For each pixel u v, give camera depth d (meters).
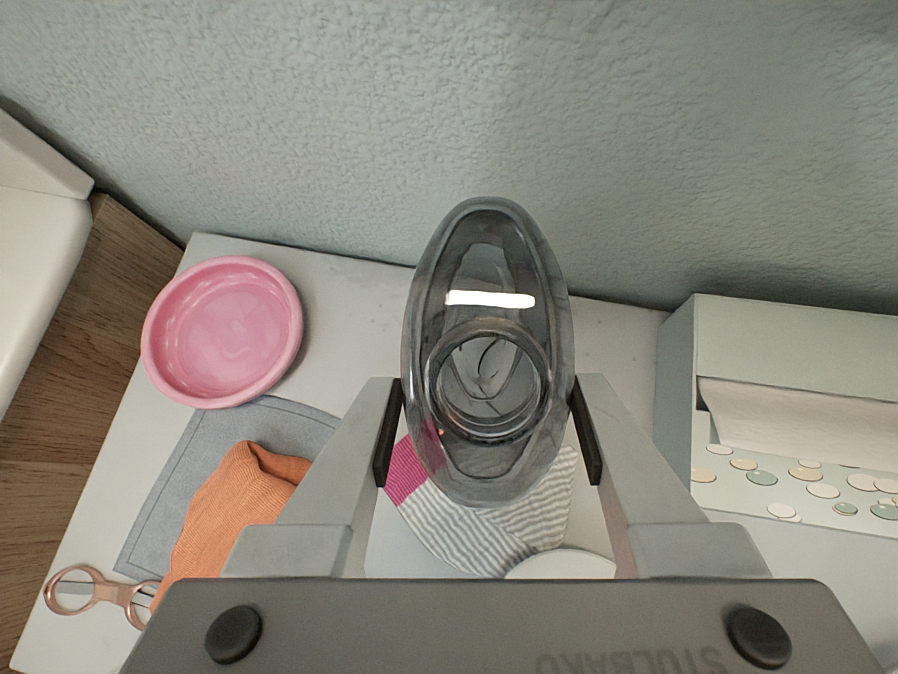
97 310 0.398
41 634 0.326
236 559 0.077
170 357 0.368
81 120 0.310
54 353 0.368
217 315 0.382
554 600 0.058
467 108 0.226
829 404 0.287
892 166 0.205
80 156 0.358
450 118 0.235
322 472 0.096
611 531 0.093
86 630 0.325
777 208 0.246
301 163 0.301
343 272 0.397
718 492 0.261
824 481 0.259
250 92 0.248
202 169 0.336
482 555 0.319
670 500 0.086
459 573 0.321
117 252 0.407
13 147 0.306
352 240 0.394
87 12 0.221
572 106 0.211
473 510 0.326
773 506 0.257
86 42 0.240
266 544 0.079
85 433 0.408
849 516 0.253
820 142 0.201
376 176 0.297
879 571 0.305
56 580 0.333
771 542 0.314
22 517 0.366
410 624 0.056
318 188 0.326
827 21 0.156
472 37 0.189
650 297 0.376
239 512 0.299
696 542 0.076
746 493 0.260
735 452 0.267
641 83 0.193
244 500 0.299
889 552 0.308
